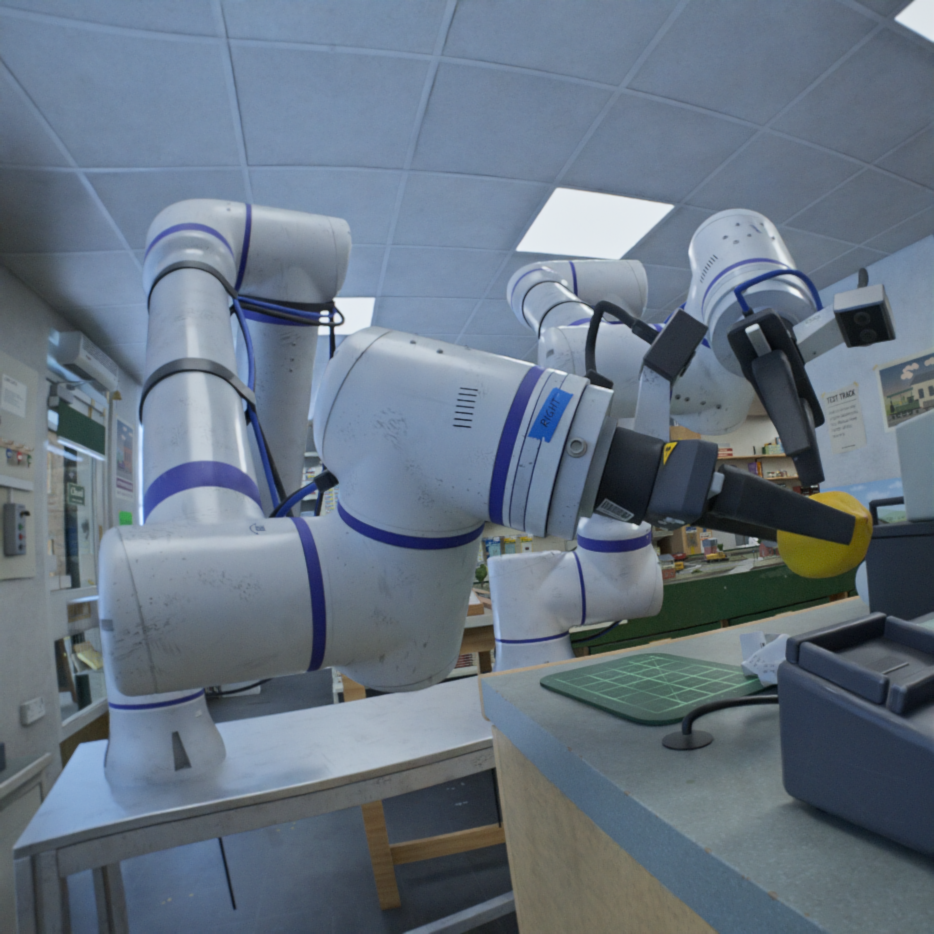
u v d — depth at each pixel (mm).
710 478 294
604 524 1187
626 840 264
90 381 2601
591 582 1187
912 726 169
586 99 1726
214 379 417
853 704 192
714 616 1907
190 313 463
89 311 2546
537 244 2744
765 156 2097
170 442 354
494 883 1578
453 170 2054
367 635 346
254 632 298
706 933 199
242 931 1296
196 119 1486
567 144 1972
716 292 487
